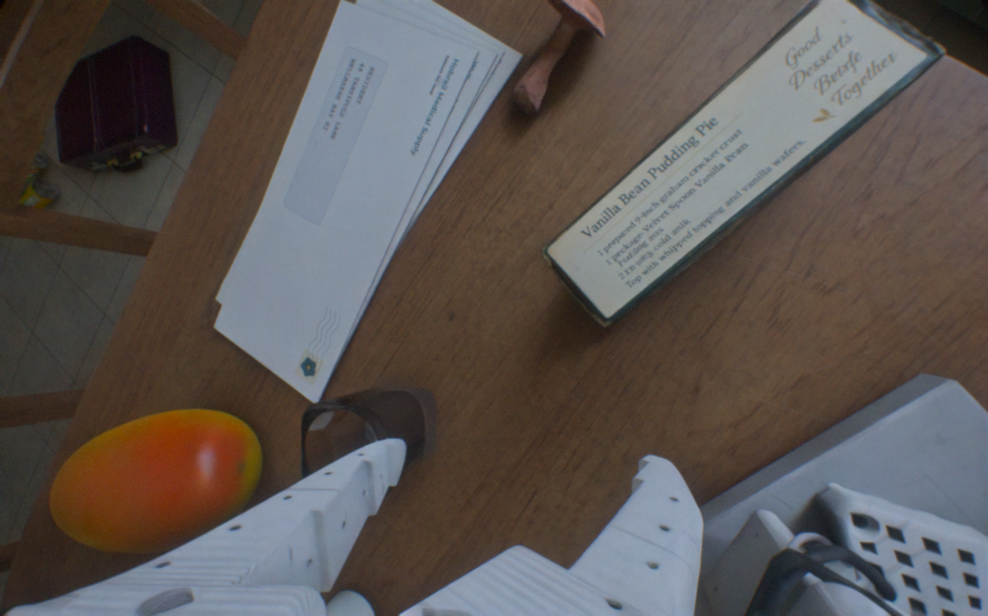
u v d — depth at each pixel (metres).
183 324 0.301
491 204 0.224
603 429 0.208
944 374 0.165
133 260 1.421
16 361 1.653
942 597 0.140
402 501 0.246
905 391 0.161
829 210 0.176
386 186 0.238
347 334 0.249
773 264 0.183
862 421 0.164
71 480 0.225
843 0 0.104
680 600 0.051
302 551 0.067
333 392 0.260
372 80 0.239
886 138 0.169
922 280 0.167
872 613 0.088
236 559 0.057
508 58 0.217
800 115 0.105
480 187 0.226
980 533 0.142
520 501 0.223
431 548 0.241
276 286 0.265
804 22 0.106
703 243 0.112
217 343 0.291
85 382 1.518
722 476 0.192
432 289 0.236
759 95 0.108
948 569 0.138
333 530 0.074
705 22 0.189
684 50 0.192
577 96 0.208
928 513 0.152
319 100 0.251
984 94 0.159
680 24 0.192
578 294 0.124
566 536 0.216
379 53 0.237
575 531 0.214
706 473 0.194
